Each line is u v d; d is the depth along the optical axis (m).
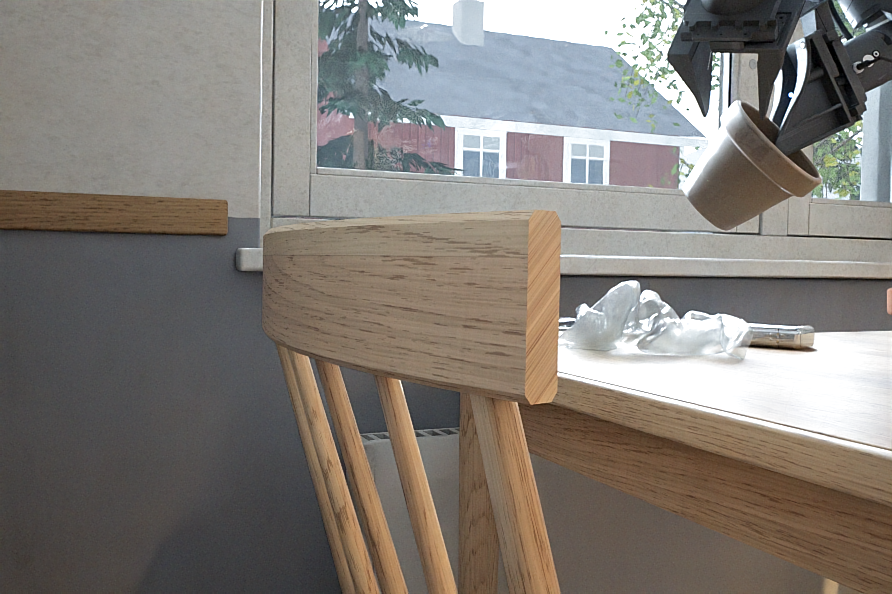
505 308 0.345
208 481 1.031
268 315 0.584
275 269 0.553
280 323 0.539
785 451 0.485
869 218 1.663
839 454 0.451
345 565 0.679
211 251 1.022
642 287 1.269
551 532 1.110
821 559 0.511
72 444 0.970
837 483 0.452
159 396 1.005
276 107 1.202
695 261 1.268
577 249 1.401
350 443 0.516
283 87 1.205
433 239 0.377
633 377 0.684
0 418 0.940
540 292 0.341
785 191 0.829
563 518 1.117
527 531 0.377
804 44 0.865
